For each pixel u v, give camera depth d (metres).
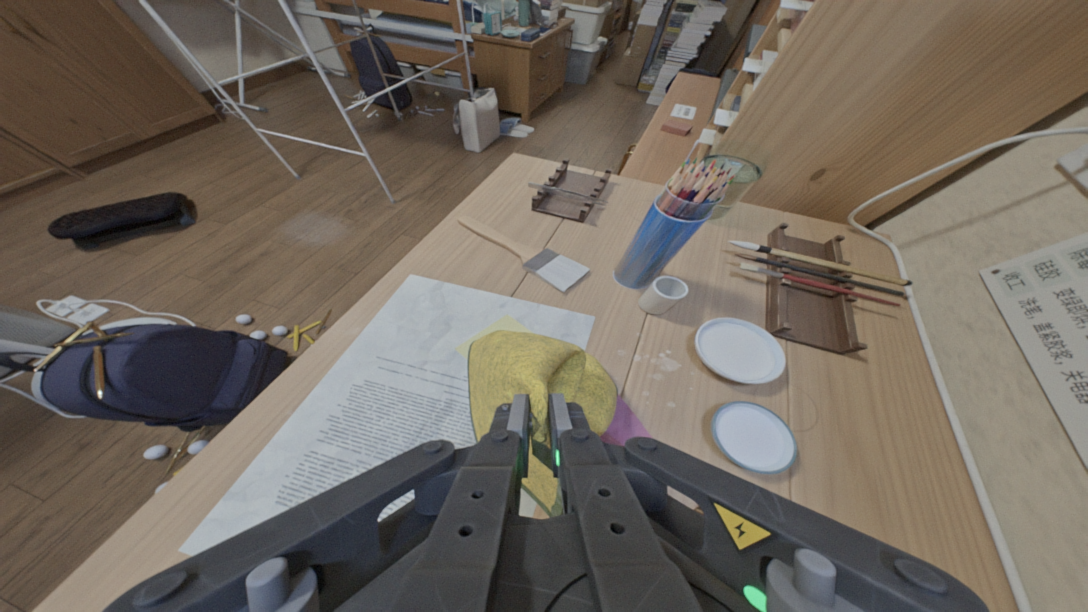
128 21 1.440
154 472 0.824
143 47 1.513
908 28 0.305
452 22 1.946
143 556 0.212
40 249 1.254
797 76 0.364
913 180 0.354
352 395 0.283
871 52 0.328
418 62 2.263
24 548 0.723
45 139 1.381
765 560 0.059
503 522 0.053
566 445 0.085
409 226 1.446
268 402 0.276
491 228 0.413
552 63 2.073
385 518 0.078
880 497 0.256
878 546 0.051
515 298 0.358
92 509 0.772
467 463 0.084
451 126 2.042
